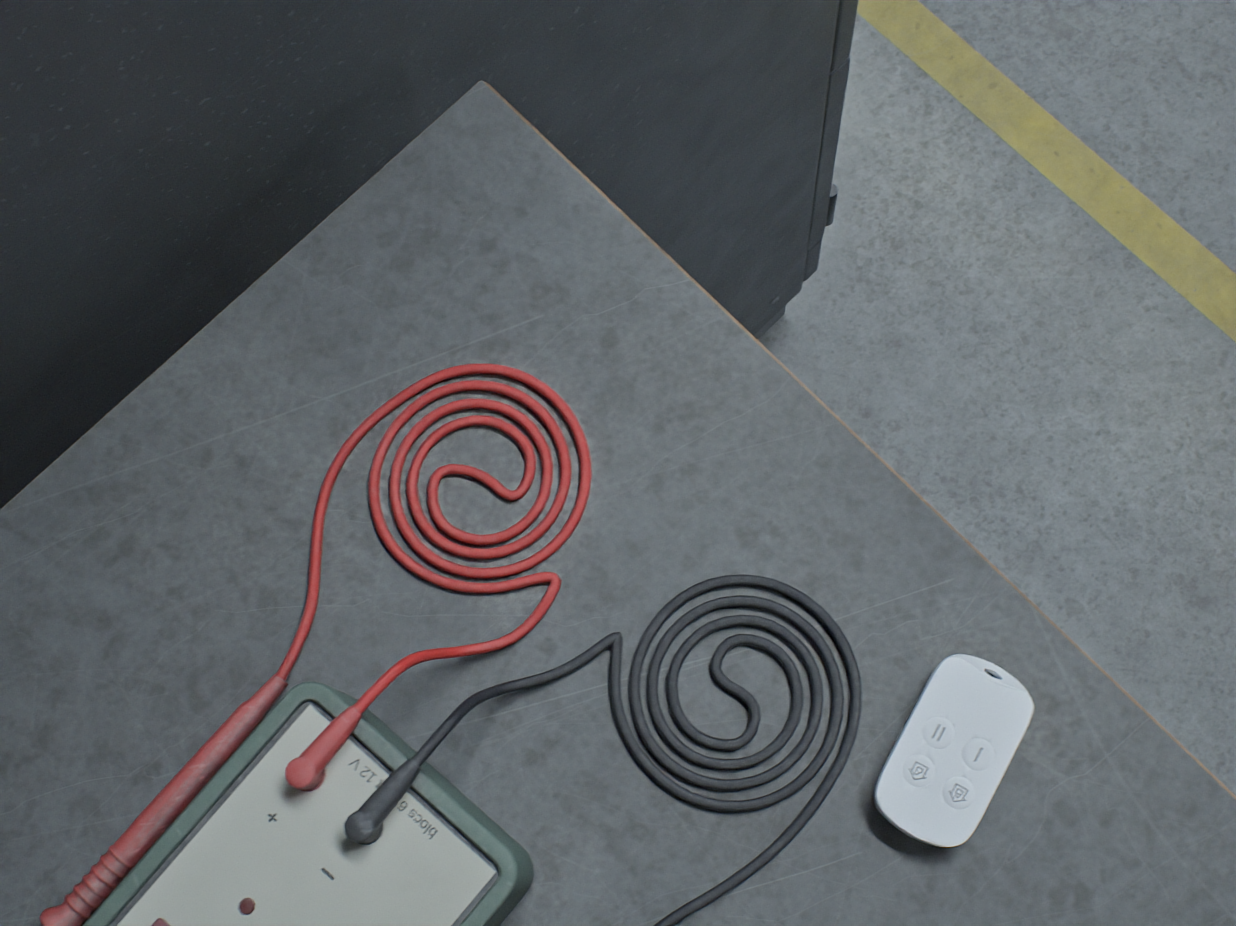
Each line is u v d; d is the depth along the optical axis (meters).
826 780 0.502
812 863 0.499
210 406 0.550
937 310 1.459
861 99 1.515
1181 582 1.384
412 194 0.564
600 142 0.810
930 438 1.431
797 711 0.507
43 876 0.515
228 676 0.526
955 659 0.500
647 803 0.507
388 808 0.461
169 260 0.592
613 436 0.537
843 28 0.962
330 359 0.551
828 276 1.474
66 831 0.518
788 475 0.530
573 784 0.510
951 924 0.492
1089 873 0.493
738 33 0.839
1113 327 1.444
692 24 0.786
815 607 0.515
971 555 0.519
